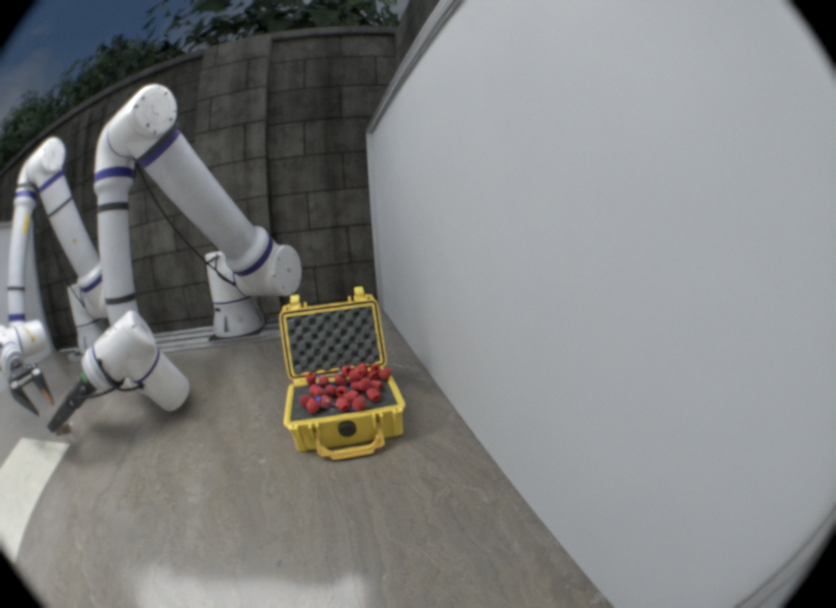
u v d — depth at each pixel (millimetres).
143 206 1222
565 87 195
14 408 275
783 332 67
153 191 1222
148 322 1382
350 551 277
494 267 373
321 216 1535
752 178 75
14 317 309
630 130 151
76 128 857
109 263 437
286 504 344
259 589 201
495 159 327
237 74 1115
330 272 1622
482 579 230
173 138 442
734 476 84
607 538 186
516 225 313
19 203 295
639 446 172
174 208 1291
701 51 71
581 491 233
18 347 268
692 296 132
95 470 283
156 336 945
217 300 895
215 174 1239
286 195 1458
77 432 354
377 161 1000
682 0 57
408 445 477
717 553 70
